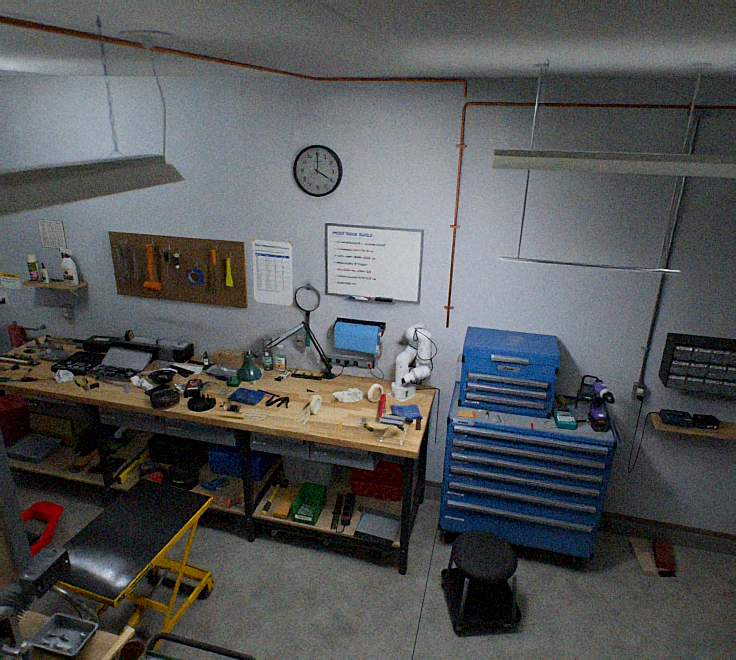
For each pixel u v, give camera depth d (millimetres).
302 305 3625
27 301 4225
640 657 2765
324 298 3566
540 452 3013
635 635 2882
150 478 3617
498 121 2942
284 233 3484
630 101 2754
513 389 3060
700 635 2889
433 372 3545
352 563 3310
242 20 1233
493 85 2890
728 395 3117
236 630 2871
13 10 1164
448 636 2858
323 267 3494
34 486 3933
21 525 1341
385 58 2011
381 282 3415
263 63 2323
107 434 4093
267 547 3420
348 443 2956
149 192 3633
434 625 2918
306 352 3739
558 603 3063
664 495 3422
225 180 3464
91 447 3935
